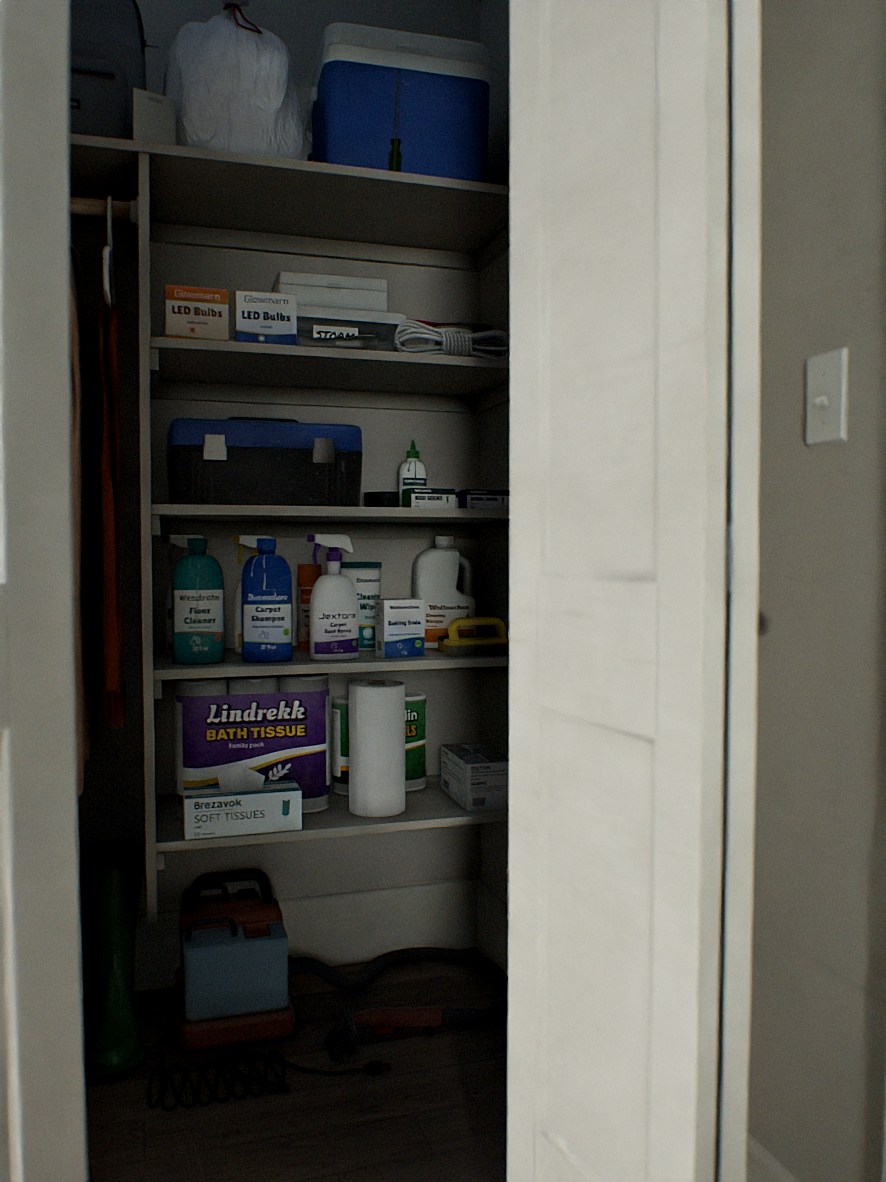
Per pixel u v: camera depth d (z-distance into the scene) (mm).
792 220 1213
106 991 1913
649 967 1034
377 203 1989
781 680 1249
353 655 1972
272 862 2248
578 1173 1146
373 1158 1549
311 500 1947
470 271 2345
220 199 1961
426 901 2355
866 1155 1098
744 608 956
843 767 1137
